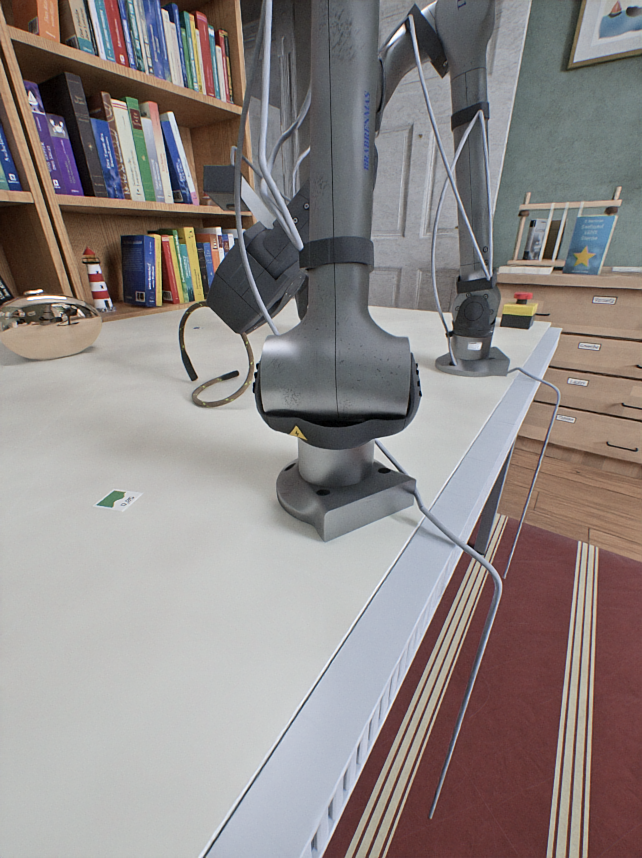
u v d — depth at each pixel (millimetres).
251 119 3625
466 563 1319
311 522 294
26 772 159
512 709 909
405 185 2279
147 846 139
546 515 1553
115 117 1054
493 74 1856
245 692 187
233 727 173
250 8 2545
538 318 1715
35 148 897
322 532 277
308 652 205
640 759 820
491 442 419
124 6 1001
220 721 176
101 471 367
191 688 189
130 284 1286
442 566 261
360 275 261
